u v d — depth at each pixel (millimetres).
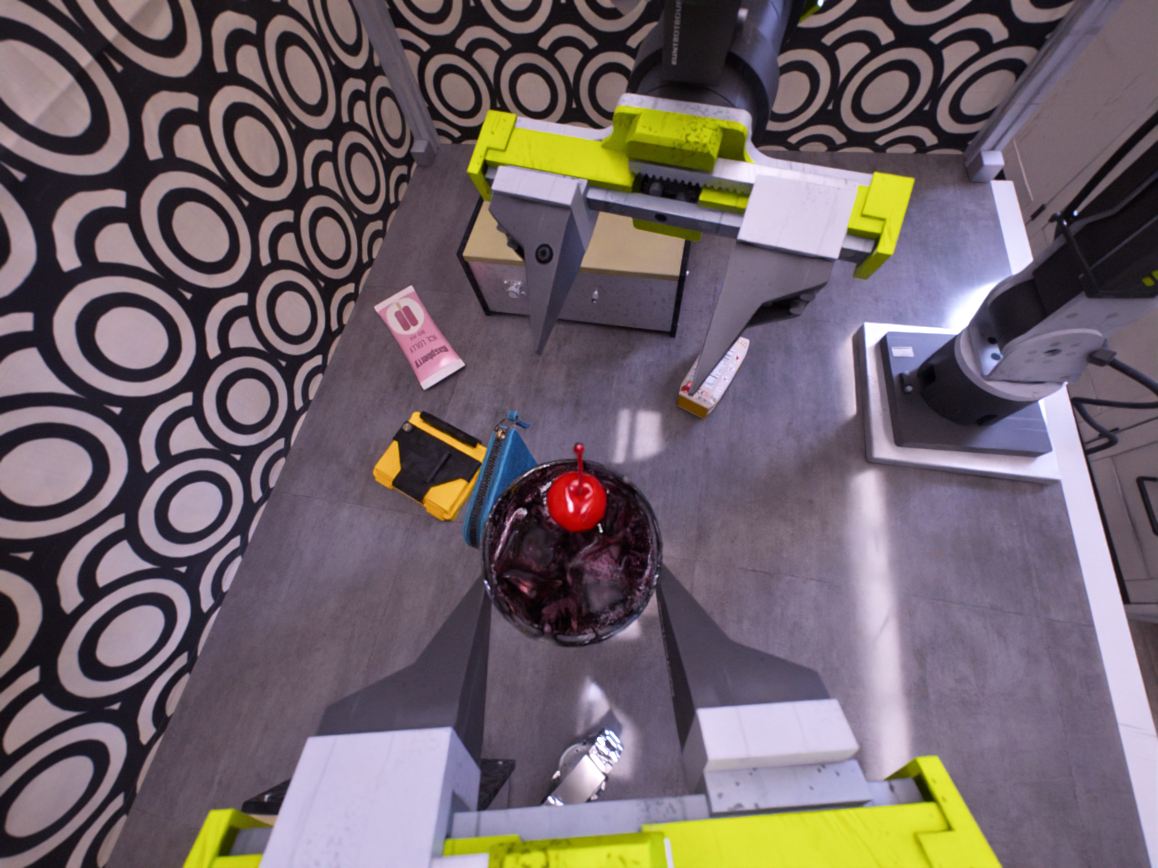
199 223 418
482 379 569
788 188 164
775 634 425
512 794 397
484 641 151
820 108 612
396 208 707
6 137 293
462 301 622
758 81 171
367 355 602
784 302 188
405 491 493
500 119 200
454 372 578
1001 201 600
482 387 565
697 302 582
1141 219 268
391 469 507
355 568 491
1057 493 448
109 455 371
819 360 532
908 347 493
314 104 529
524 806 393
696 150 162
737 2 142
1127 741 371
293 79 497
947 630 412
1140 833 347
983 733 380
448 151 752
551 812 109
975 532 442
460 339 597
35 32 300
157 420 403
